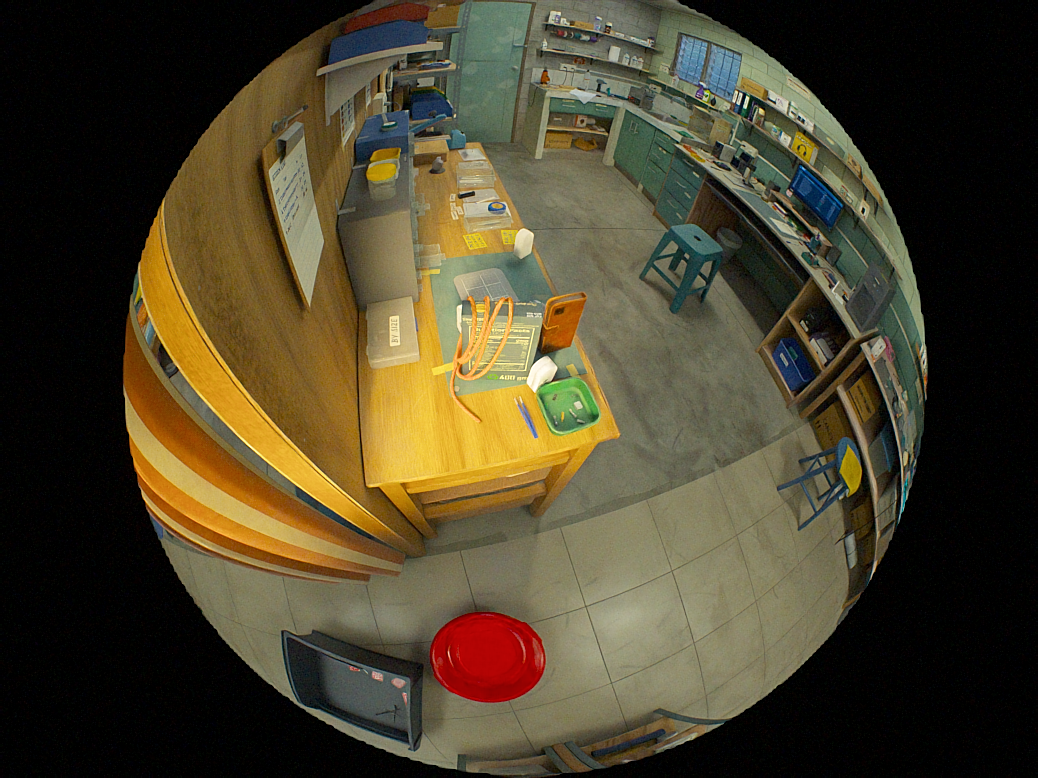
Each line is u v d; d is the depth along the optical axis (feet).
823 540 4.337
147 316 3.524
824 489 4.985
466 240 3.297
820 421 5.629
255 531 1.024
